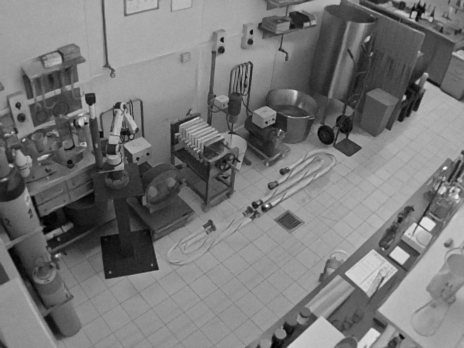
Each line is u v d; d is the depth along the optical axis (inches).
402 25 173.93
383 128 199.76
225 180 152.68
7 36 93.99
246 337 112.83
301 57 197.53
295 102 196.47
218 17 144.70
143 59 132.10
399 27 175.57
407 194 167.55
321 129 185.28
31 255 88.62
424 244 95.56
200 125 142.80
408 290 51.20
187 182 140.58
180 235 139.57
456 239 59.08
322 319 62.88
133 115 136.30
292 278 130.38
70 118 122.52
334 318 81.50
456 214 63.52
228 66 164.15
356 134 198.05
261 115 163.28
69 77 114.89
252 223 147.17
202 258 133.14
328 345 59.32
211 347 109.34
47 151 112.51
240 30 156.80
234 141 167.30
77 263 125.41
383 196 165.08
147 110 146.58
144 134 146.66
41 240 89.58
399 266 93.40
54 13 100.30
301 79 208.94
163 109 152.12
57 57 102.65
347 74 181.67
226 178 163.00
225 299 122.10
